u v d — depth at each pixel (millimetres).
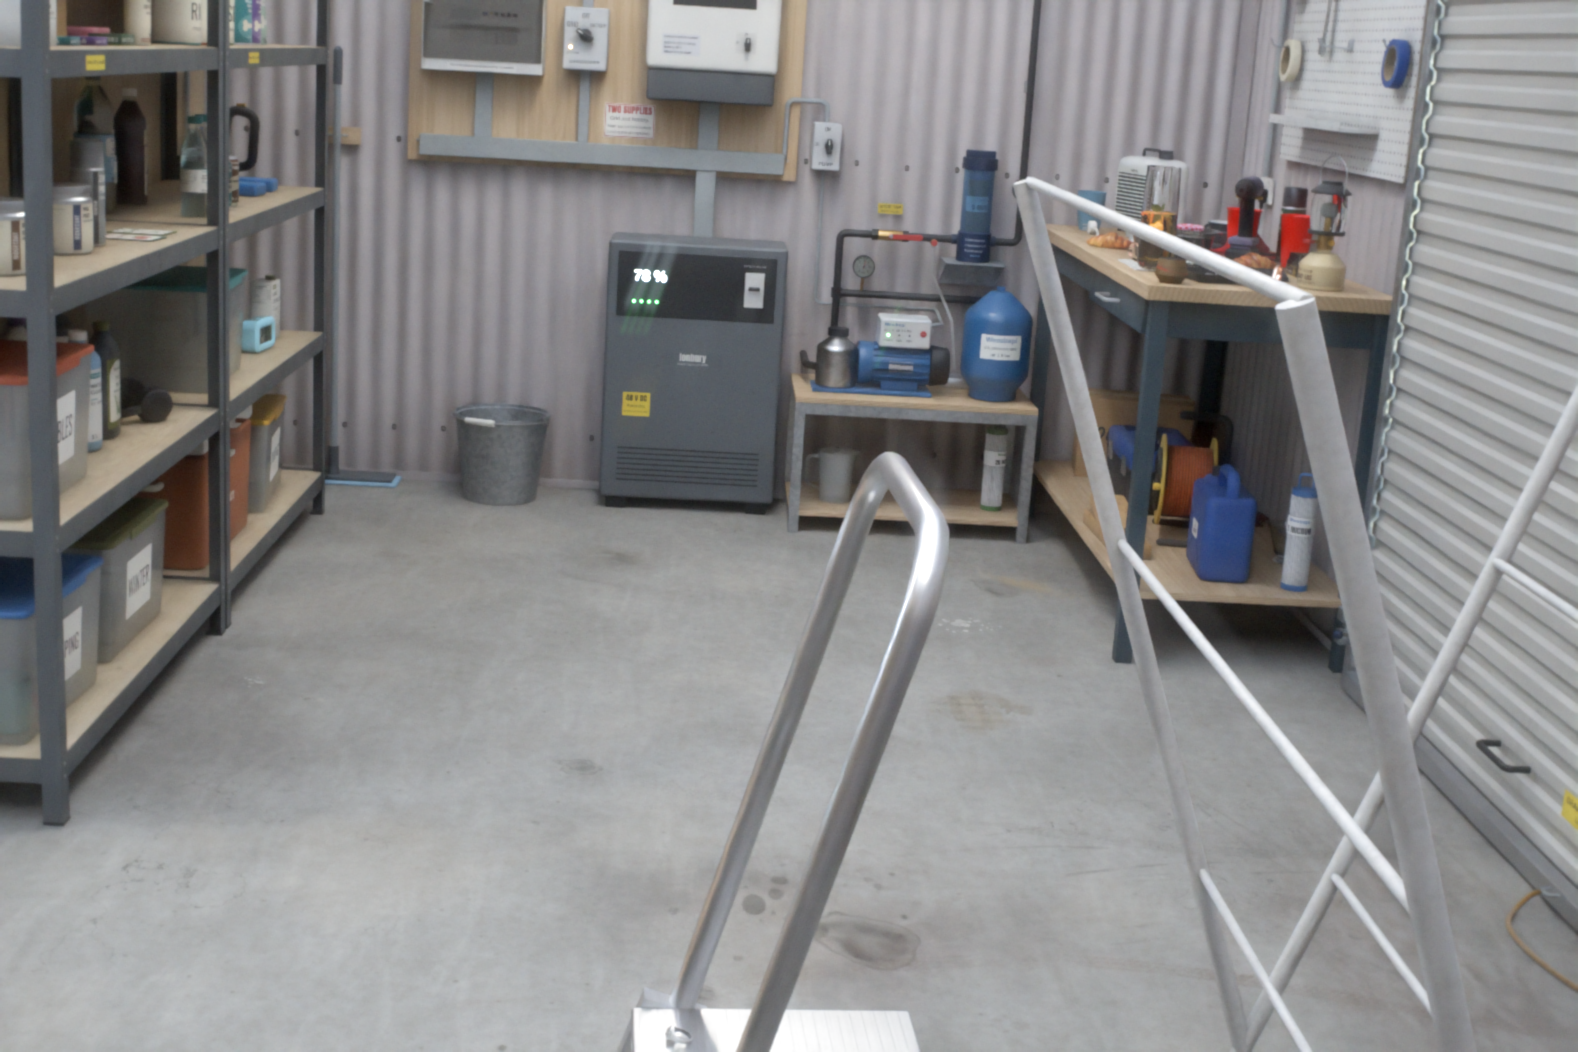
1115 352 5979
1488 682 3720
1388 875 764
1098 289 4948
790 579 5123
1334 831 3621
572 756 3765
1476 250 3911
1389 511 4308
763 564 5255
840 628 4715
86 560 3565
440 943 2956
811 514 5619
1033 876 3341
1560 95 3519
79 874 3105
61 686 3240
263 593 4700
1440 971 706
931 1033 2777
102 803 3391
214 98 4108
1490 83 3874
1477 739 3758
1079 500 5453
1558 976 3052
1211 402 5927
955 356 5948
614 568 5122
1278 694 4415
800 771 3763
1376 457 4350
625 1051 1724
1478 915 3283
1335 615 4604
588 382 5940
